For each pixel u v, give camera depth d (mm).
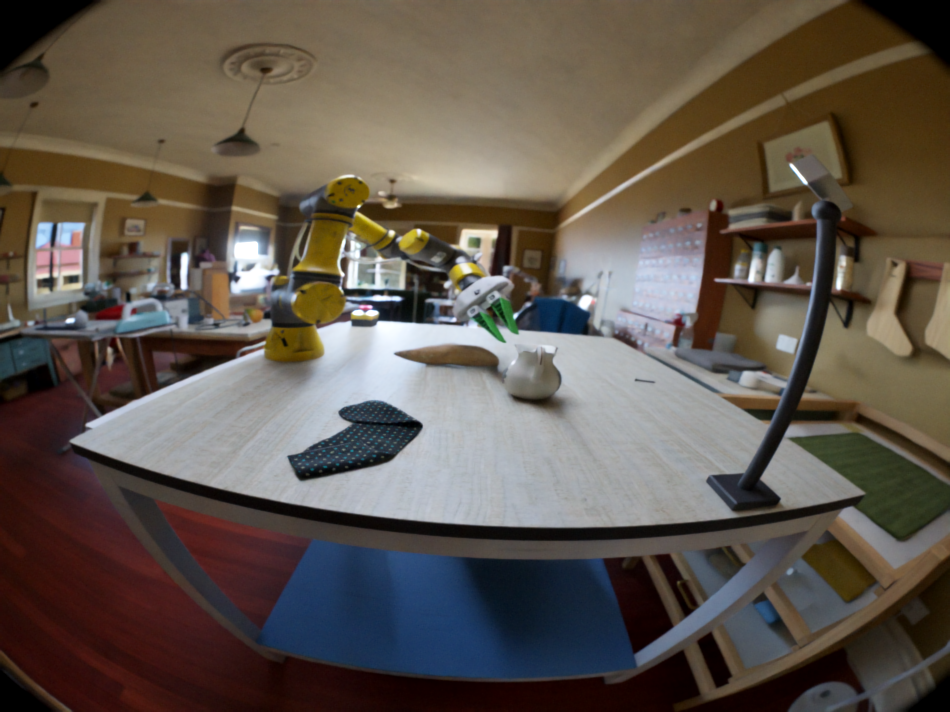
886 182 557
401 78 1876
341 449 349
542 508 281
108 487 288
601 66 1504
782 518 261
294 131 2854
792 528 282
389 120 2793
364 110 2495
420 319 5036
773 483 309
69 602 393
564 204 6181
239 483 268
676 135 1974
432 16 991
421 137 3336
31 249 1648
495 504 284
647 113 2143
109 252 2839
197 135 2401
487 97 2250
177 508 1103
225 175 4160
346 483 295
